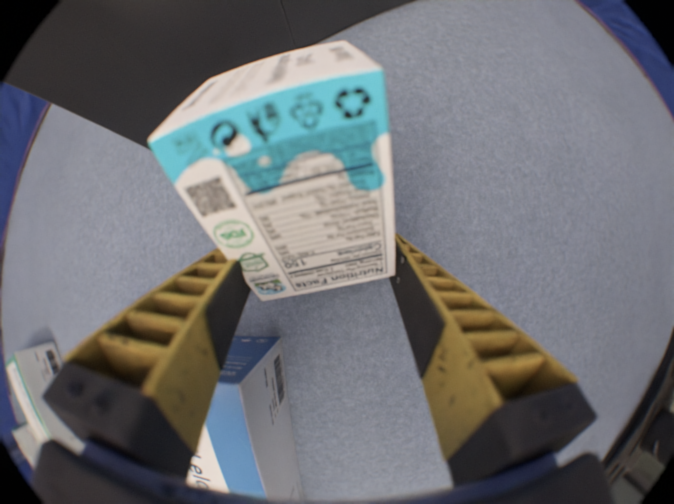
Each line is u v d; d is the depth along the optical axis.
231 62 0.126
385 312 0.159
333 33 0.152
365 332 0.160
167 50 0.087
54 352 0.172
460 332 0.064
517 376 0.056
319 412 0.163
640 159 0.141
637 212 0.144
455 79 0.152
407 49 0.153
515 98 0.150
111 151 0.167
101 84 0.072
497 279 0.155
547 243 0.152
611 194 0.147
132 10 0.051
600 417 0.151
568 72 0.144
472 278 0.156
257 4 0.094
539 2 0.140
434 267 0.102
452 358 0.063
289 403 0.164
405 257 0.109
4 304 0.193
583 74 0.143
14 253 0.185
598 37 0.135
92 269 0.171
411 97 0.154
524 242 0.153
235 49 0.118
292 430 0.163
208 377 0.066
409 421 0.161
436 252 0.157
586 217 0.149
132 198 0.167
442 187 0.155
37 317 0.182
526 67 0.148
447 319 0.069
